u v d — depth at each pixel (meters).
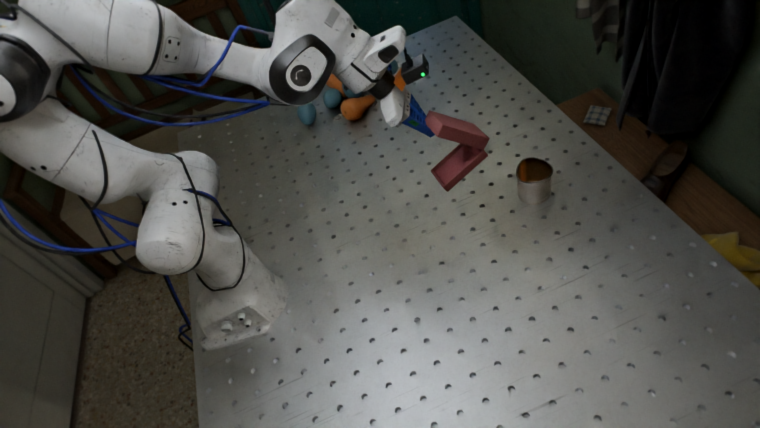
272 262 1.198
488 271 1.036
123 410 1.921
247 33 2.237
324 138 1.467
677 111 1.257
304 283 1.136
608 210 1.062
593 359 0.869
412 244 1.131
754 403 0.768
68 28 0.633
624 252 0.989
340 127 1.483
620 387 0.829
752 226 1.303
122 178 0.777
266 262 1.203
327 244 1.193
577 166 1.162
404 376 0.932
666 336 0.864
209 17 2.153
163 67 0.708
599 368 0.857
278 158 1.458
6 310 1.862
